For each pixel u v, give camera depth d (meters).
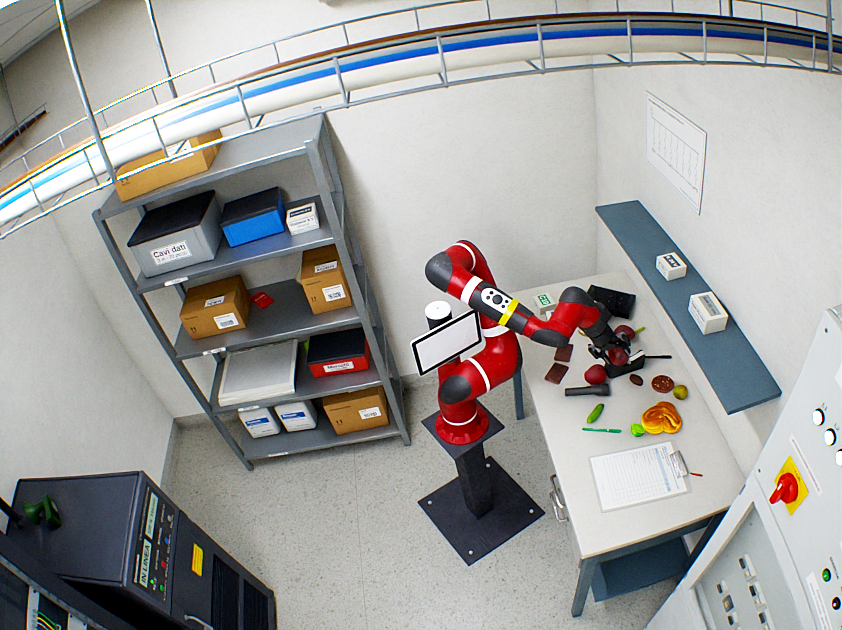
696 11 1.189
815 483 0.700
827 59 0.502
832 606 0.583
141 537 1.388
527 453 2.814
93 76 1.772
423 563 2.414
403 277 2.780
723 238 1.475
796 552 0.751
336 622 2.208
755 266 1.321
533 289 2.450
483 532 2.487
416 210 2.537
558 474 1.720
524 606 2.162
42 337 1.986
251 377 2.688
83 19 1.565
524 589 2.230
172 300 2.647
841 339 0.611
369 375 2.650
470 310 1.761
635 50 0.507
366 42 0.629
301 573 2.433
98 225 1.816
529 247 2.764
